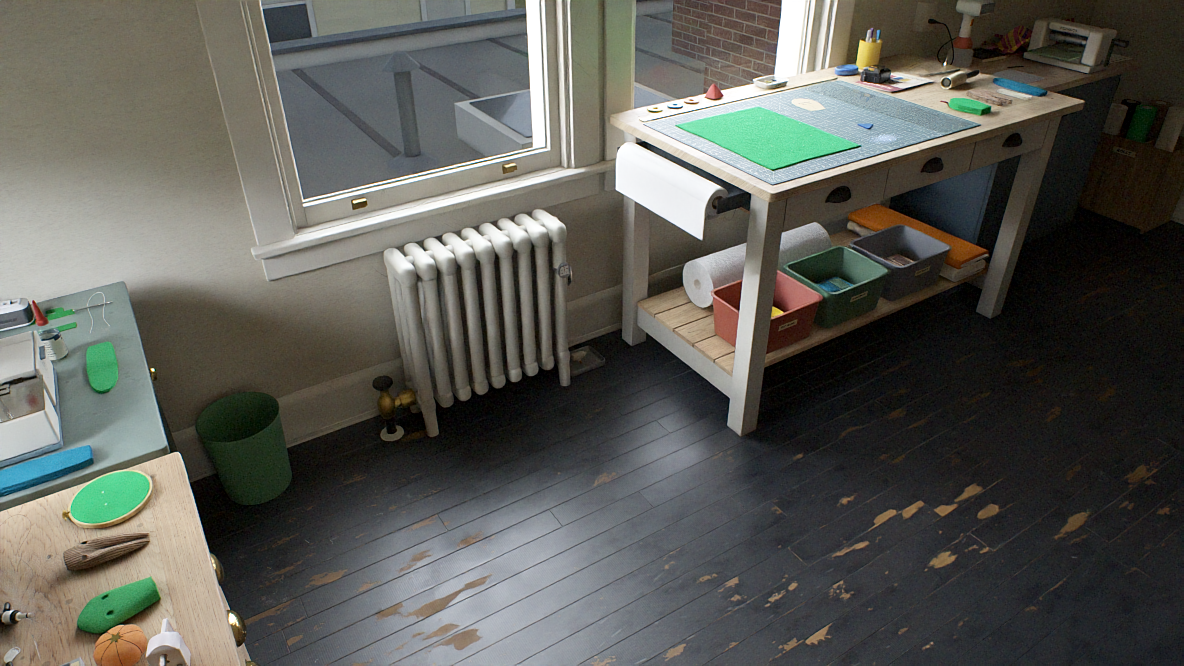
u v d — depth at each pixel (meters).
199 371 2.384
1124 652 1.944
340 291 2.513
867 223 3.372
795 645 1.985
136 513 1.370
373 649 1.992
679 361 3.025
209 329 2.341
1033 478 2.466
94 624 1.158
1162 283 3.470
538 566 2.209
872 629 2.020
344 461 2.580
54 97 1.870
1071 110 2.739
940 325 3.209
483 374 2.683
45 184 1.943
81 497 1.389
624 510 2.383
